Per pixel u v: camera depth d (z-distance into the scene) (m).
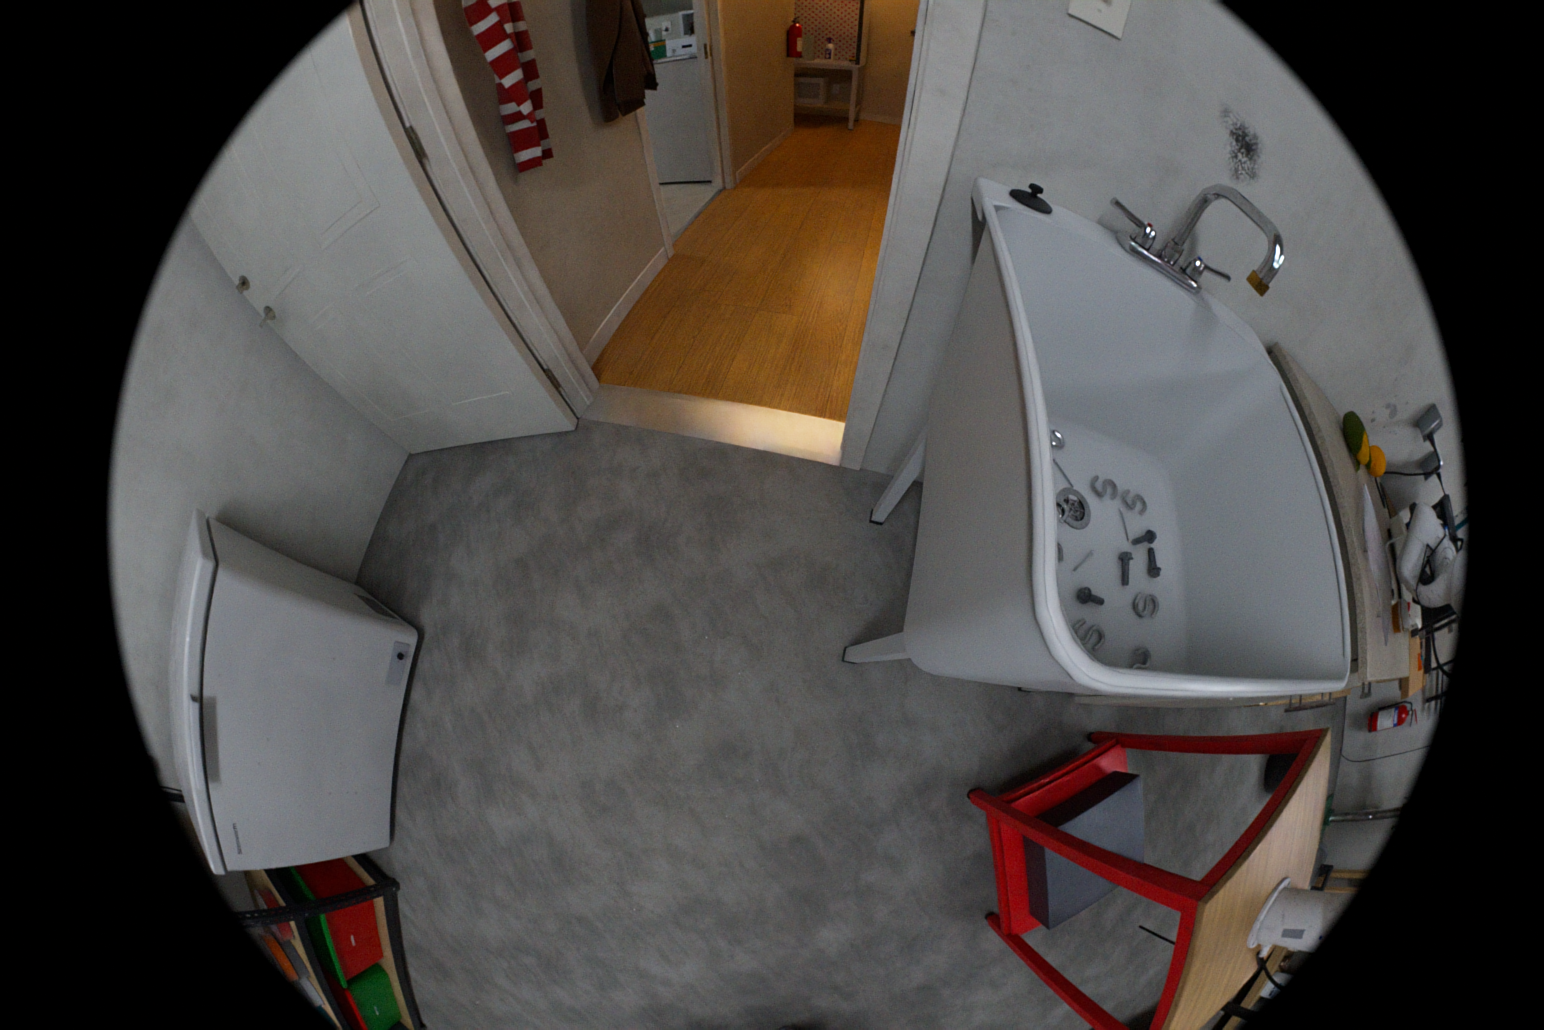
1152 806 0.725
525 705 0.895
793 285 1.498
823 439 1.195
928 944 0.639
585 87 0.635
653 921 0.674
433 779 0.770
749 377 1.296
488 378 0.912
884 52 2.051
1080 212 0.344
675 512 1.111
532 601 1.007
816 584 1.035
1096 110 0.199
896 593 1.025
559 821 0.775
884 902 0.708
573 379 1.127
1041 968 0.368
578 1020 0.451
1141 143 0.203
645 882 0.724
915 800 0.821
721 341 1.365
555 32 0.380
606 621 0.993
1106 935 0.541
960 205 0.414
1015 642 0.195
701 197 1.898
